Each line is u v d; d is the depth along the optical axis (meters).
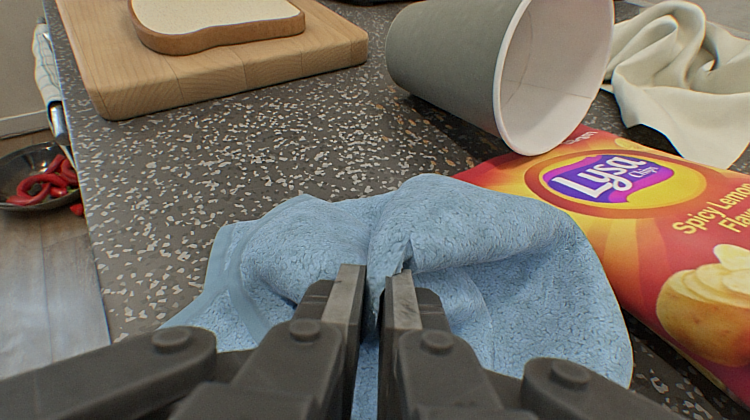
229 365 0.061
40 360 1.018
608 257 0.147
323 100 0.269
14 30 1.503
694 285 0.125
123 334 0.140
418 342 0.062
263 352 0.056
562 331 0.128
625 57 0.296
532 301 0.142
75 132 0.225
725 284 0.120
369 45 0.343
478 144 0.241
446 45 0.202
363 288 0.092
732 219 0.136
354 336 0.069
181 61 0.250
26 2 1.474
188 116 0.244
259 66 0.264
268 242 0.128
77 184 1.464
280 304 0.135
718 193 0.149
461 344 0.063
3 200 1.377
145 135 0.227
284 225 0.134
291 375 0.051
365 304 0.096
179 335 0.056
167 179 0.201
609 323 0.121
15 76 1.588
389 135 0.243
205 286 0.150
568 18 0.214
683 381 0.140
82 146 0.216
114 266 0.161
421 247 0.102
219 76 0.252
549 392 0.052
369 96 0.277
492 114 0.187
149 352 0.054
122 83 0.226
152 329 0.142
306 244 0.122
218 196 0.194
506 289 0.148
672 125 0.237
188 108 0.251
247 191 0.198
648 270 0.136
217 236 0.164
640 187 0.162
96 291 1.173
